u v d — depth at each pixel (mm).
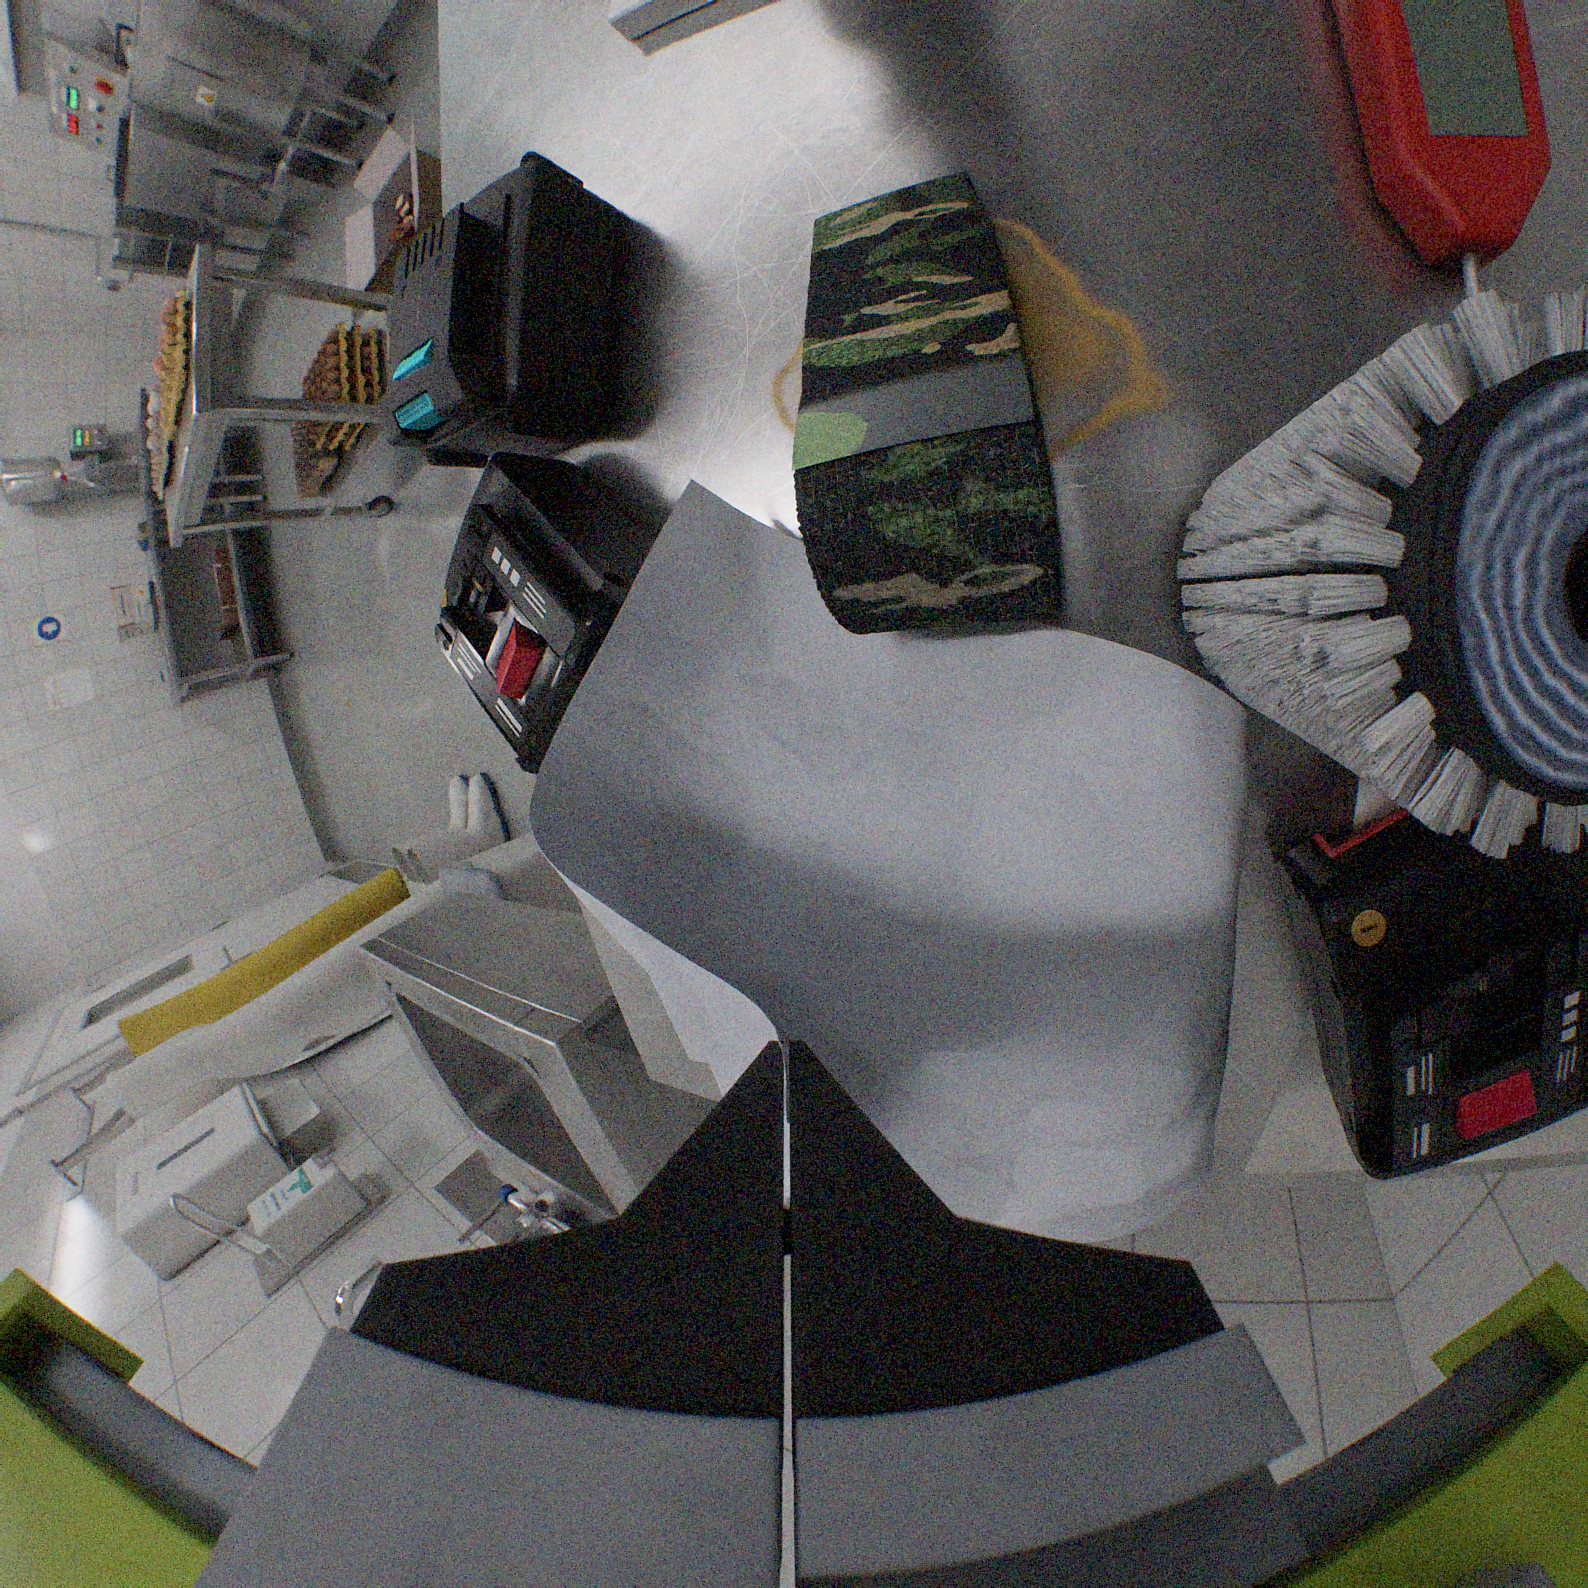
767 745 159
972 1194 171
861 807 145
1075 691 121
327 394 946
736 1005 93
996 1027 138
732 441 156
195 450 699
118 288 982
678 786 161
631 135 119
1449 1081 67
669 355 153
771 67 91
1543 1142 78
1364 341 65
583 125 122
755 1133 61
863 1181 51
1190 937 110
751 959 160
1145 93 59
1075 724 120
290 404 801
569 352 142
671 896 160
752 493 160
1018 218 93
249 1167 554
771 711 159
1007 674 132
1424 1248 212
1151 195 74
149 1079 672
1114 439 109
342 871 2738
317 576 2129
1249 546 63
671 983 114
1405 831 81
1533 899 56
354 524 1804
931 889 134
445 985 477
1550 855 52
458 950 551
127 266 909
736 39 88
